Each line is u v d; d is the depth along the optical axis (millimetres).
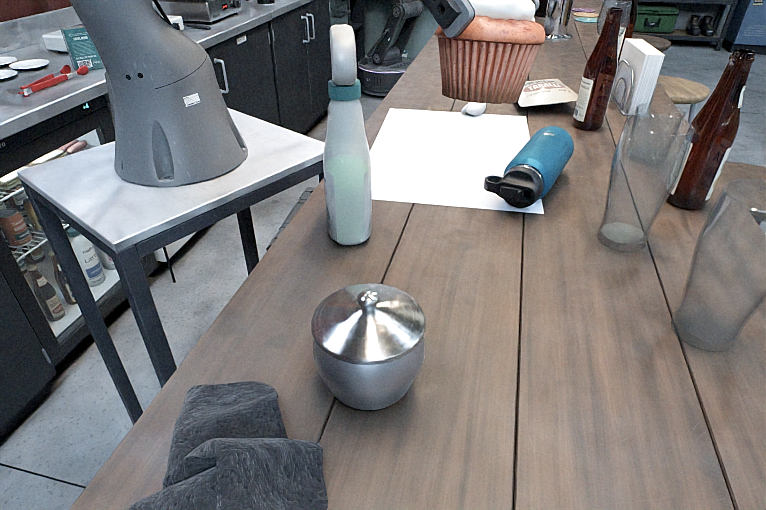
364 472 405
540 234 695
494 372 491
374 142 959
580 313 562
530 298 583
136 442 427
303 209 751
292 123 3200
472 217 733
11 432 1586
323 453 418
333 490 392
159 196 835
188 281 2219
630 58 1087
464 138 976
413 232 699
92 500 385
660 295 588
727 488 395
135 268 763
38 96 1498
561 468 408
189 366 497
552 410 454
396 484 396
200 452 371
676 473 404
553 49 1573
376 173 849
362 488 394
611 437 431
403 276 617
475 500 386
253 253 1413
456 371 492
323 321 430
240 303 575
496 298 583
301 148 999
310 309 566
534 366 497
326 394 469
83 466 1491
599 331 538
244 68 2533
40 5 2096
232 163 912
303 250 662
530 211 745
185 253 2396
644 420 446
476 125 1033
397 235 693
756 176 1426
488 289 596
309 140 1033
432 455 417
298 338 529
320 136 3596
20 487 1437
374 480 399
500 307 570
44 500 1406
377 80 4164
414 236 691
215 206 834
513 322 549
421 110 1107
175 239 800
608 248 667
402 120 1056
